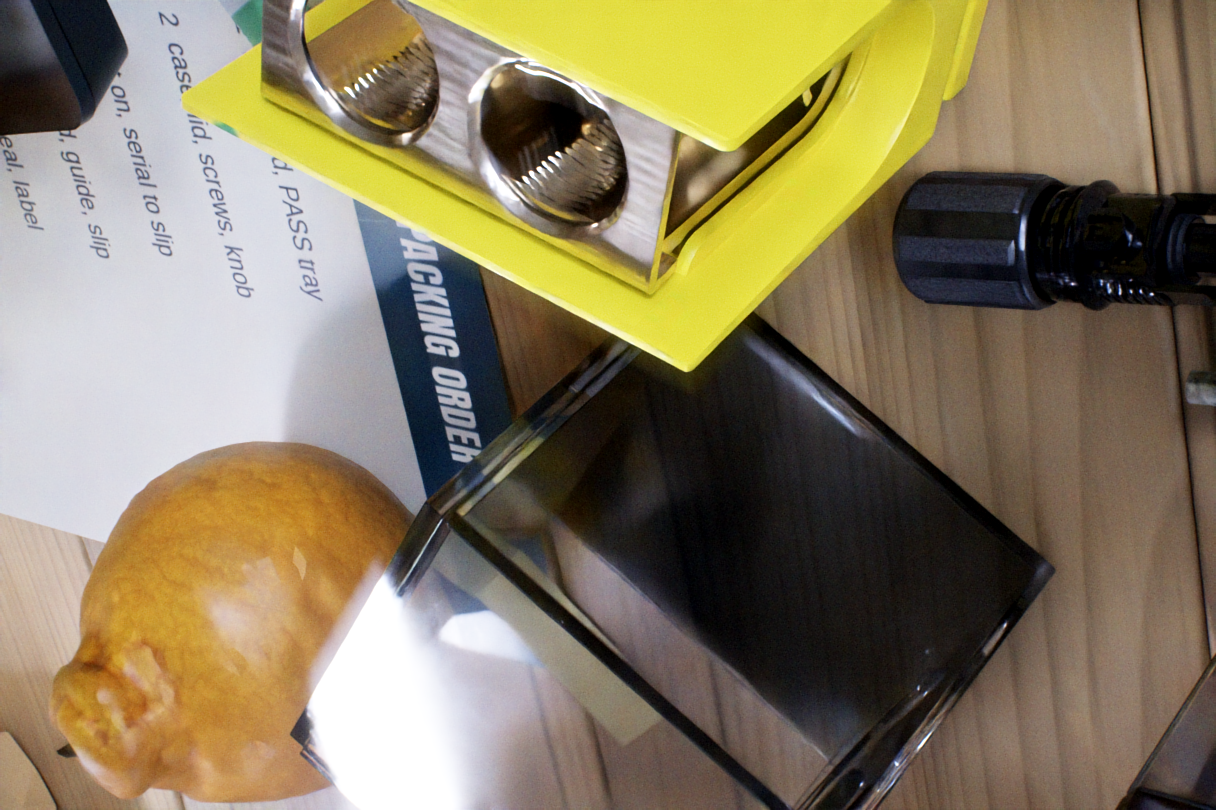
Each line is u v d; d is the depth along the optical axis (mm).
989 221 339
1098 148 343
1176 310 350
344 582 440
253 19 409
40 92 421
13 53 419
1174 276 329
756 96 280
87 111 416
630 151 289
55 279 505
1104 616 389
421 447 465
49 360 523
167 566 438
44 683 601
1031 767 416
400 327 450
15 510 564
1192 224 328
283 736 440
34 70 418
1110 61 334
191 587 435
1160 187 341
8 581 584
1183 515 369
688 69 283
